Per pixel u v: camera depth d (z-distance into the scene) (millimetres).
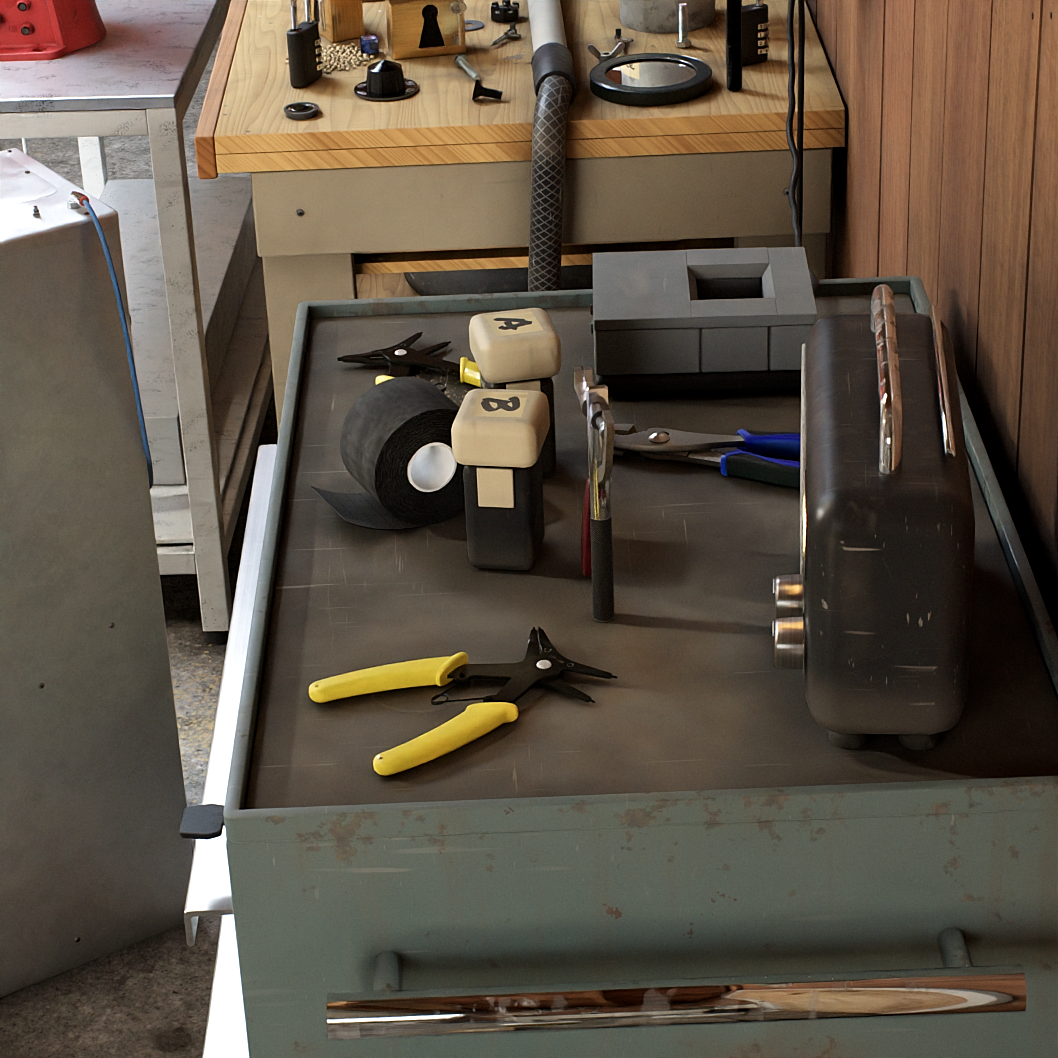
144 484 2720
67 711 2770
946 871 1415
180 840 2919
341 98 2642
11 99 3161
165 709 2841
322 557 1658
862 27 2429
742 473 1726
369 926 1425
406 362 1892
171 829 2906
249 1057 1465
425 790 1424
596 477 1529
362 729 1480
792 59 2428
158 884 2924
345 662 1545
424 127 2559
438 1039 1461
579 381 1556
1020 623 1555
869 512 1366
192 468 3381
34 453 2633
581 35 2790
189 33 3360
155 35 3358
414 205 2598
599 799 1393
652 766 1437
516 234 2614
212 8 3452
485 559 1629
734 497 1708
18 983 2866
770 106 2573
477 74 2665
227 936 1628
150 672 2812
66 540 2692
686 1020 1386
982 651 1529
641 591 1605
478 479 1601
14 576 2673
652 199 2599
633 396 1847
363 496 1719
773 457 1756
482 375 1699
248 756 1454
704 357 1822
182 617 3570
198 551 3437
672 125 2562
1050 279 1615
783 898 1421
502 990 1390
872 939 1435
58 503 2670
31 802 2788
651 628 1566
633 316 1812
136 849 2889
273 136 2560
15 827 2788
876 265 2400
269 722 1491
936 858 1411
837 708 1417
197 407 3341
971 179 1879
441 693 1502
